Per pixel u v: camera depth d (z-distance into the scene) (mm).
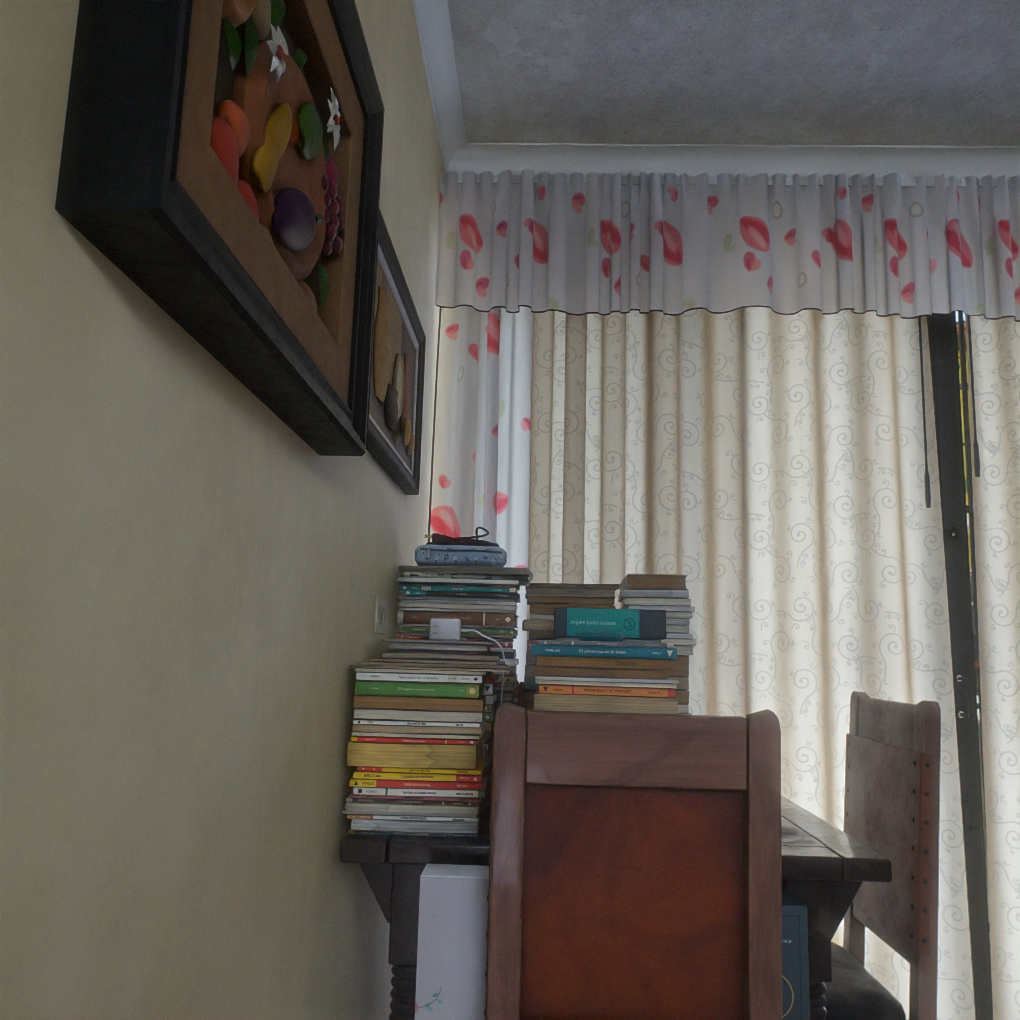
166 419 717
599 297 2410
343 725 1408
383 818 1351
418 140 2096
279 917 1072
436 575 1850
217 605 841
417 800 1356
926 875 1506
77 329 577
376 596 1657
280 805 1066
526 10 2069
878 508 2353
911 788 1562
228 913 890
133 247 597
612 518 2362
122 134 554
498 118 2493
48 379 544
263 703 990
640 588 1888
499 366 2529
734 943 1151
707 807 1168
